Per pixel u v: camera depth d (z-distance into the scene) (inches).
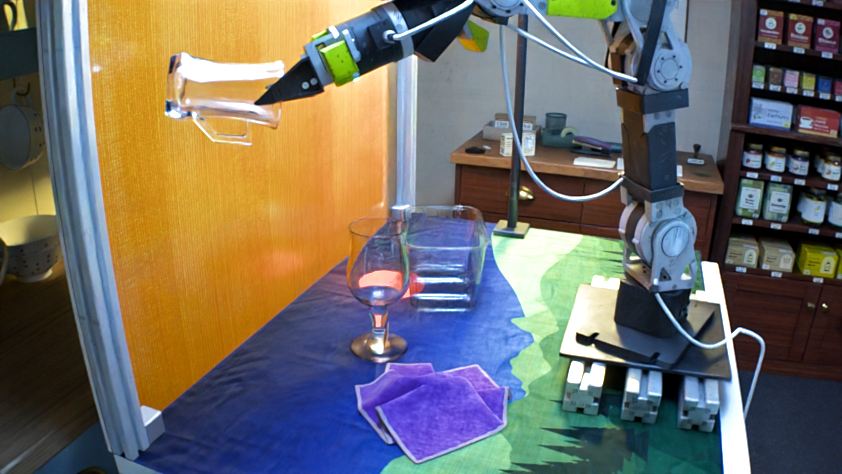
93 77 21.18
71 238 20.83
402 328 35.35
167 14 24.33
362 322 35.89
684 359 28.71
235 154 30.62
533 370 31.47
